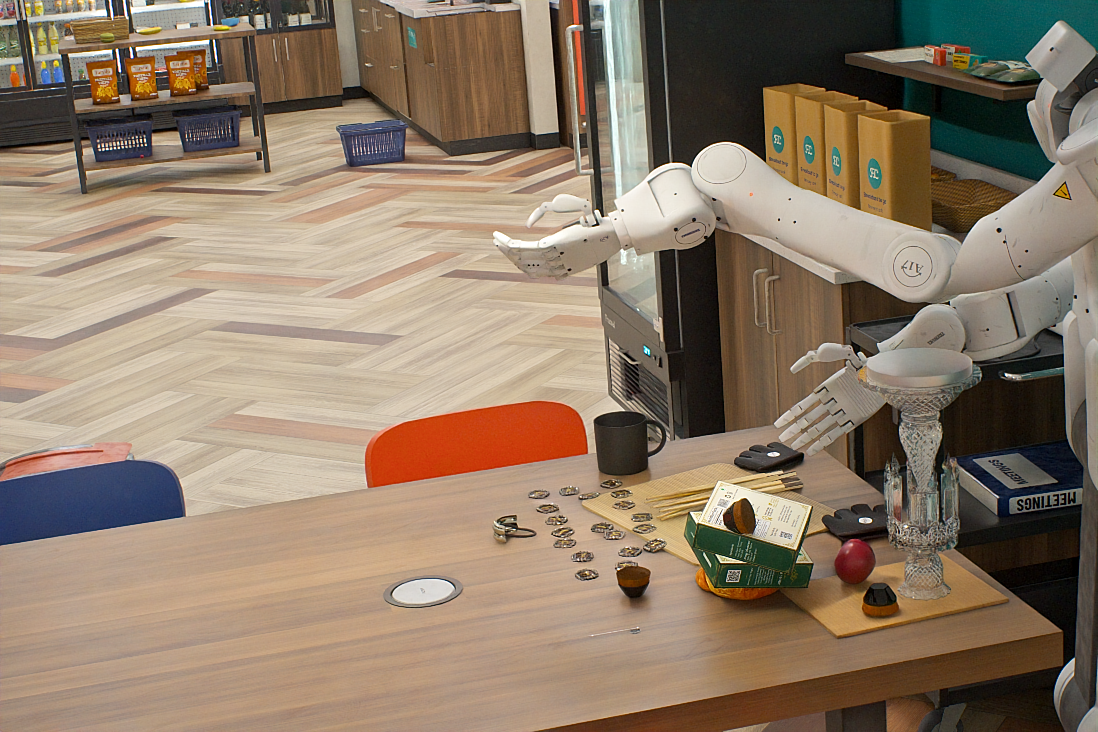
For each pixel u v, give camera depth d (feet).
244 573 8.438
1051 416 14.282
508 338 23.773
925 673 7.081
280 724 6.929
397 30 41.294
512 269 27.625
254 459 19.733
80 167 37.091
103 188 37.715
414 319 25.122
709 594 7.800
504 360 22.771
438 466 10.847
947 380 7.181
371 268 28.442
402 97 41.941
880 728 7.443
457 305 25.706
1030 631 7.211
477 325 24.544
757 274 15.064
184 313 26.499
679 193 7.849
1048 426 14.298
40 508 10.352
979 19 15.190
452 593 8.029
